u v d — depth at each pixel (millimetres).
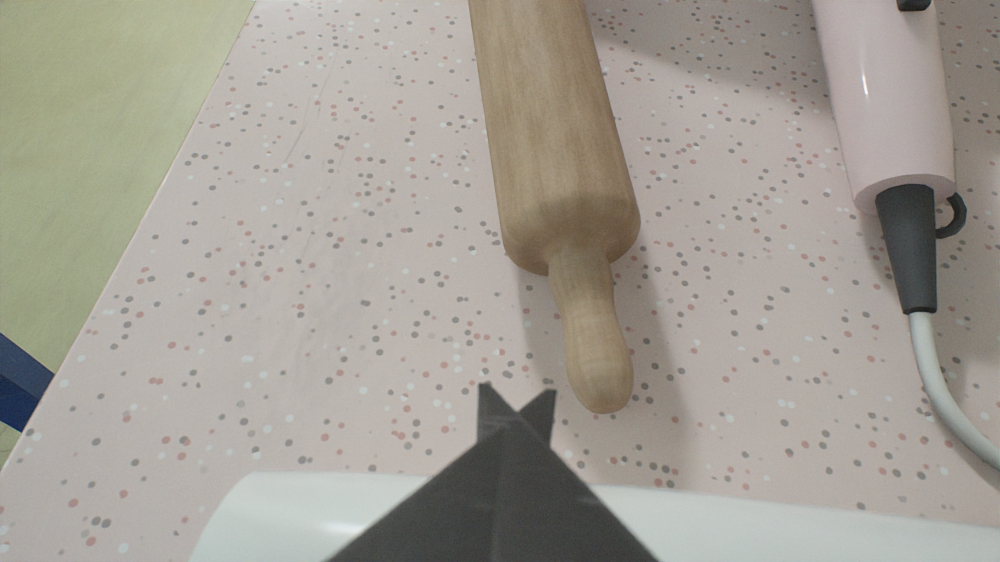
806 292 226
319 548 127
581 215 191
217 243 225
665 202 242
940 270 232
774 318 220
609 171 197
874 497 193
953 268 233
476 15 246
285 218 231
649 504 134
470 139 253
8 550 177
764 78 276
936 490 195
